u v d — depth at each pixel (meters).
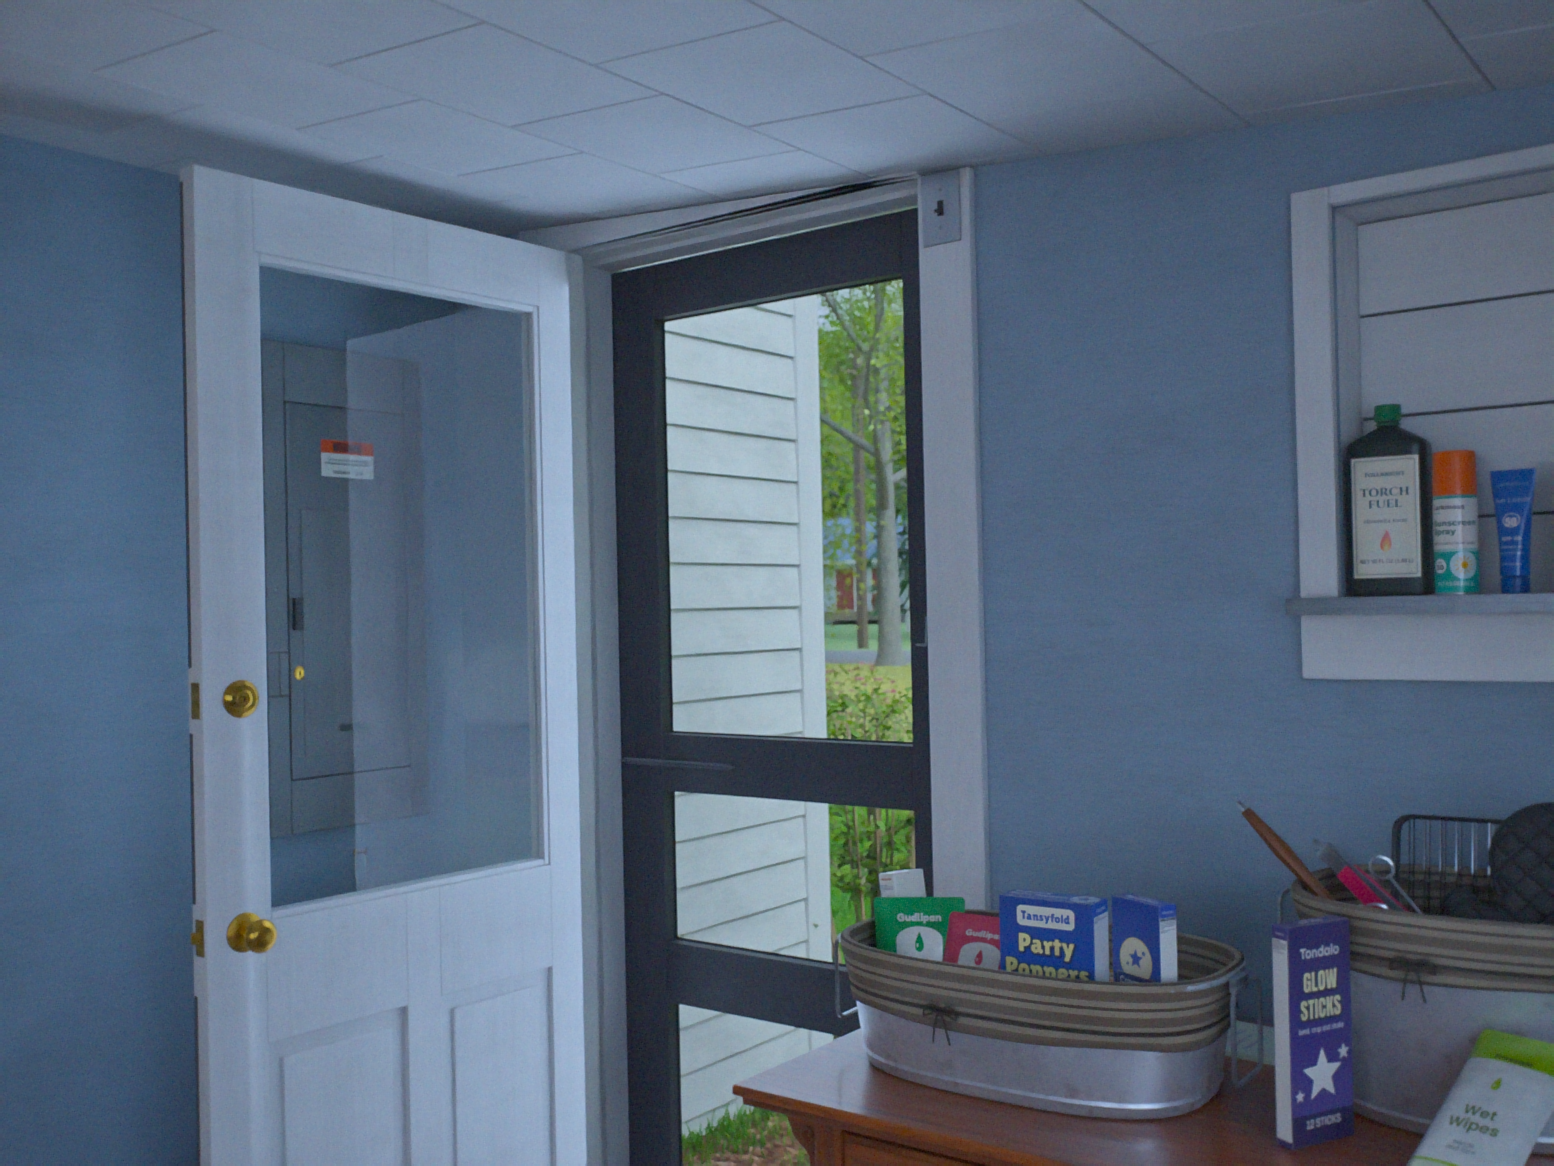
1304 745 1.985
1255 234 2.022
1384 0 1.553
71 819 2.382
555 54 1.828
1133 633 2.136
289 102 2.082
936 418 2.316
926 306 2.326
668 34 1.742
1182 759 2.091
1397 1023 1.527
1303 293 1.963
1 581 2.302
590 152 2.292
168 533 2.529
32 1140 2.321
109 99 2.101
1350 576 1.946
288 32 1.783
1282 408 2.001
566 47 1.802
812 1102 1.671
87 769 2.405
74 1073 2.377
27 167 2.349
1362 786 1.939
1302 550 1.966
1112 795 2.158
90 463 2.421
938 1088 1.704
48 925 2.349
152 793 2.495
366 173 2.485
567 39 1.773
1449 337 1.976
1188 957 1.781
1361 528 1.931
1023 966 1.690
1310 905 1.592
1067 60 1.779
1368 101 1.893
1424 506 1.893
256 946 2.178
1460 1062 1.491
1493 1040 1.445
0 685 2.297
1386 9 1.578
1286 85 1.843
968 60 1.792
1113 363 2.153
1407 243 2.008
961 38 1.716
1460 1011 1.483
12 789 2.308
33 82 2.032
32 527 2.343
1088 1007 1.580
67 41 1.849
